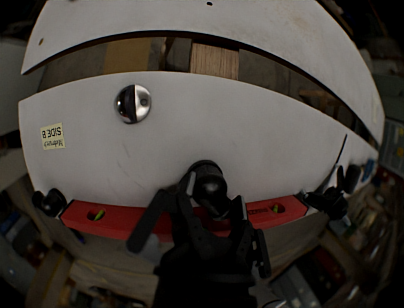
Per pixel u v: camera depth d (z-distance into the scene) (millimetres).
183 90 143
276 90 866
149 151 162
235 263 77
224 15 109
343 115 1059
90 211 157
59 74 548
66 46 83
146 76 130
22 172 554
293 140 187
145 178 173
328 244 1845
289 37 124
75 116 128
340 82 159
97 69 635
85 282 1921
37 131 115
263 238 119
